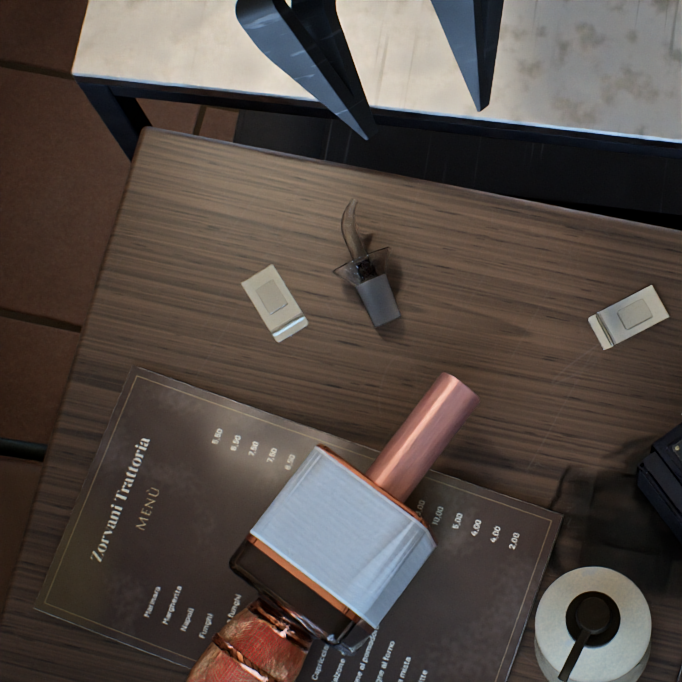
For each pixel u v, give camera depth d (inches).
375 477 42.56
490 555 44.31
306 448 45.23
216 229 47.40
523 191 65.57
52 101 80.78
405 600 44.01
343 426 45.70
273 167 47.90
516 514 44.61
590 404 45.75
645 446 45.39
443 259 47.01
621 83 50.46
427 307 46.62
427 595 44.04
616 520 44.81
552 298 46.63
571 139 50.94
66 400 46.05
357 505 41.21
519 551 44.33
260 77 50.75
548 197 65.48
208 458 45.19
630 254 46.95
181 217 47.52
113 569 44.37
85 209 79.15
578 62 50.68
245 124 70.90
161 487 44.99
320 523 41.10
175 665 43.93
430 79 50.62
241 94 50.78
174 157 48.05
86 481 45.07
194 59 50.97
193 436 45.37
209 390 46.06
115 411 45.61
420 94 50.48
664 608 44.14
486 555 44.32
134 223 47.50
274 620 41.24
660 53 50.72
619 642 38.73
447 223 47.31
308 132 70.74
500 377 46.01
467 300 46.66
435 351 46.26
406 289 46.78
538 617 39.35
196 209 47.58
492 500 44.73
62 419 45.90
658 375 45.95
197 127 80.32
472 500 44.74
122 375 46.23
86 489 45.00
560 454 45.37
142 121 55.69
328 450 41.63
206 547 44.50
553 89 50.45
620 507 44.91
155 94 51.79
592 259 46.93
